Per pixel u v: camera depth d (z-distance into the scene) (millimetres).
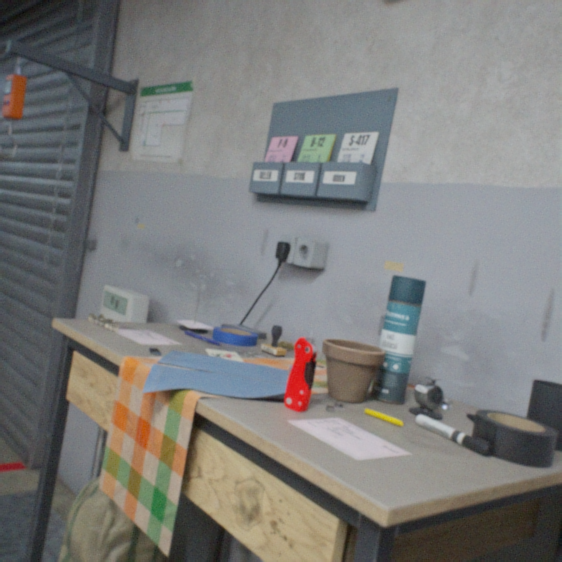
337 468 722
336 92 1617
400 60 1461
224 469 890
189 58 2220
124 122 2569
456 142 1319
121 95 2631
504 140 1235
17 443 2954
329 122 1621
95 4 2885
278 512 794
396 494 676
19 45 2232
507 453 882
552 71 1177
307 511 754
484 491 757
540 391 1012
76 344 1332
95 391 1241
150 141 2392
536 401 1016
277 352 1372
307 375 929
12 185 3512
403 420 1006
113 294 2184
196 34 2197
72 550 1696
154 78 2414
